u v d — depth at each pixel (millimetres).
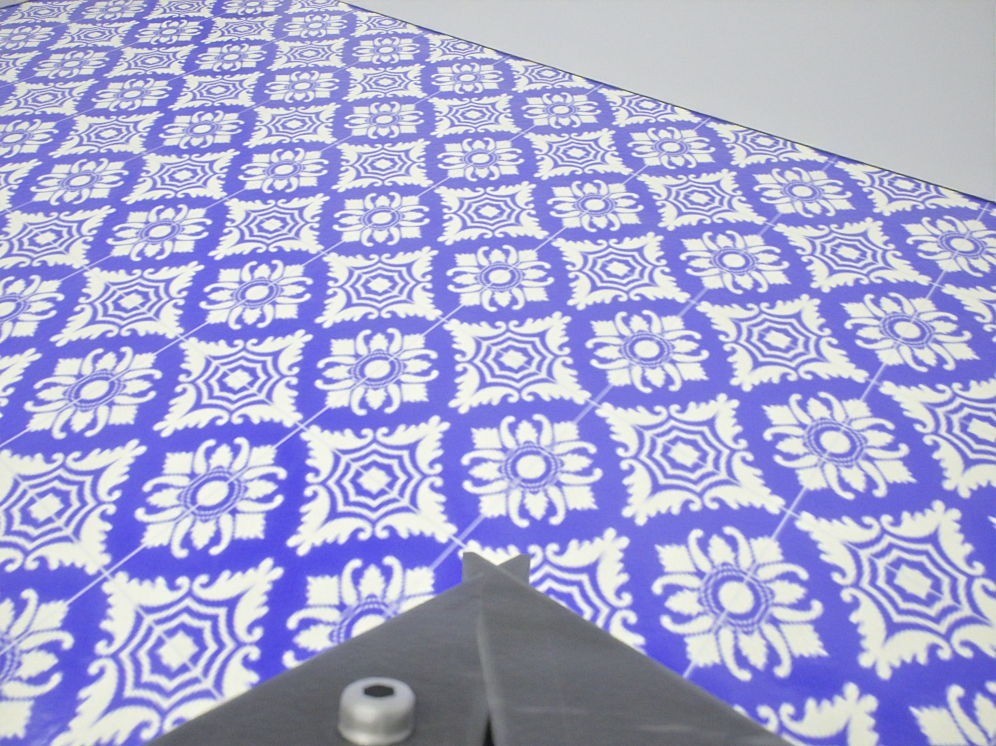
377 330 256
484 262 283
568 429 222
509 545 193
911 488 205
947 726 160
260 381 238
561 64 408
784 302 263
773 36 327
